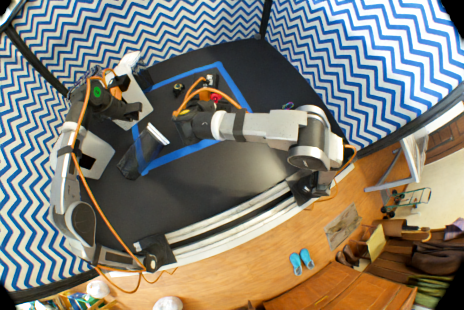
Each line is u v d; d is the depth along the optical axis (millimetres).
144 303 829
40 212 226
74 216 131
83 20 286
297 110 209
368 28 251
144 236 492
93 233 161
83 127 189
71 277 205
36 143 287
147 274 967
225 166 595
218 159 604
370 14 200
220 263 1048
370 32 255
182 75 759
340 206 1191
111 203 528
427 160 868
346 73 485
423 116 172
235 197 556
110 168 581
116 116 321
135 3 387
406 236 545
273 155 612
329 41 473
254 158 607
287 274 993
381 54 266
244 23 768
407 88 219
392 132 351
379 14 164
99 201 526
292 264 1016
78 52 410
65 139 160
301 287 841
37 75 258
